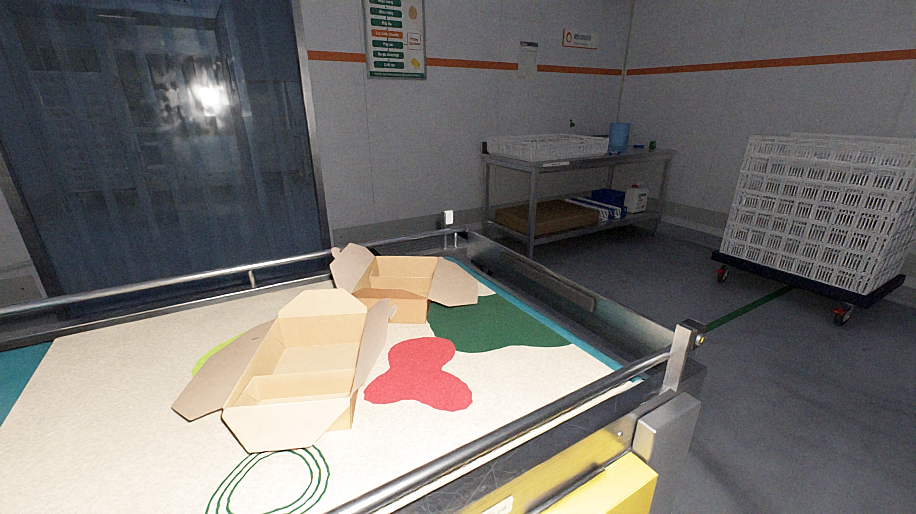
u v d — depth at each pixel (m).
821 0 2.654
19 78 4.072
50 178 4.277
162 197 5.333
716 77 3.282
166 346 0.646
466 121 3.252
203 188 5.883
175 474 0.426
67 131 4.417
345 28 2.583
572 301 0.748
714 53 3.261
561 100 3.694
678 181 3.721
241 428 0.430
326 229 2.932
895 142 2.390
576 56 3.622
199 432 0.480
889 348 2.121
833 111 2.706
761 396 1.772
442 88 3.056
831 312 2.482
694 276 2.985
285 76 6.503
